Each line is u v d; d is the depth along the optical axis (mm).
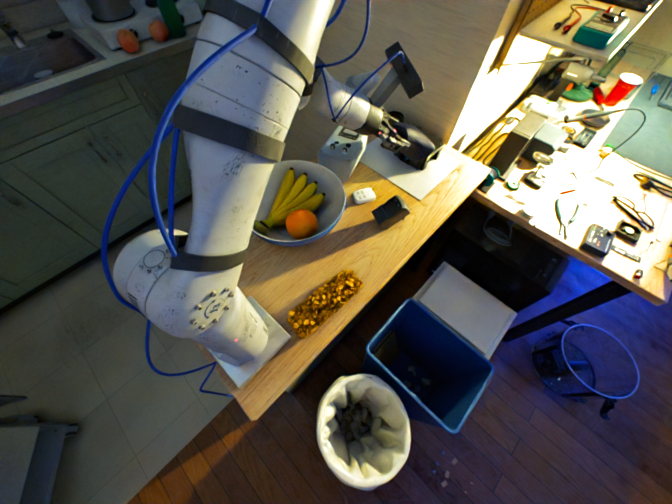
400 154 824
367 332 1461
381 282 630
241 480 1140
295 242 572
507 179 985
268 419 1253
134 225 1681
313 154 1535
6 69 1208
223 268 266
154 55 1224
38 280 1471
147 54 1204
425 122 915
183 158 1649
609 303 1550
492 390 1318
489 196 942
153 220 1833
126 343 1427
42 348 1412
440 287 1132
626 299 1563
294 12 199
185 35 1299
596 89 1249
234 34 195
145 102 1335
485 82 802
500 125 1151
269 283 628
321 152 717
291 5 196
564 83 1154
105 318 1495
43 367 1365
